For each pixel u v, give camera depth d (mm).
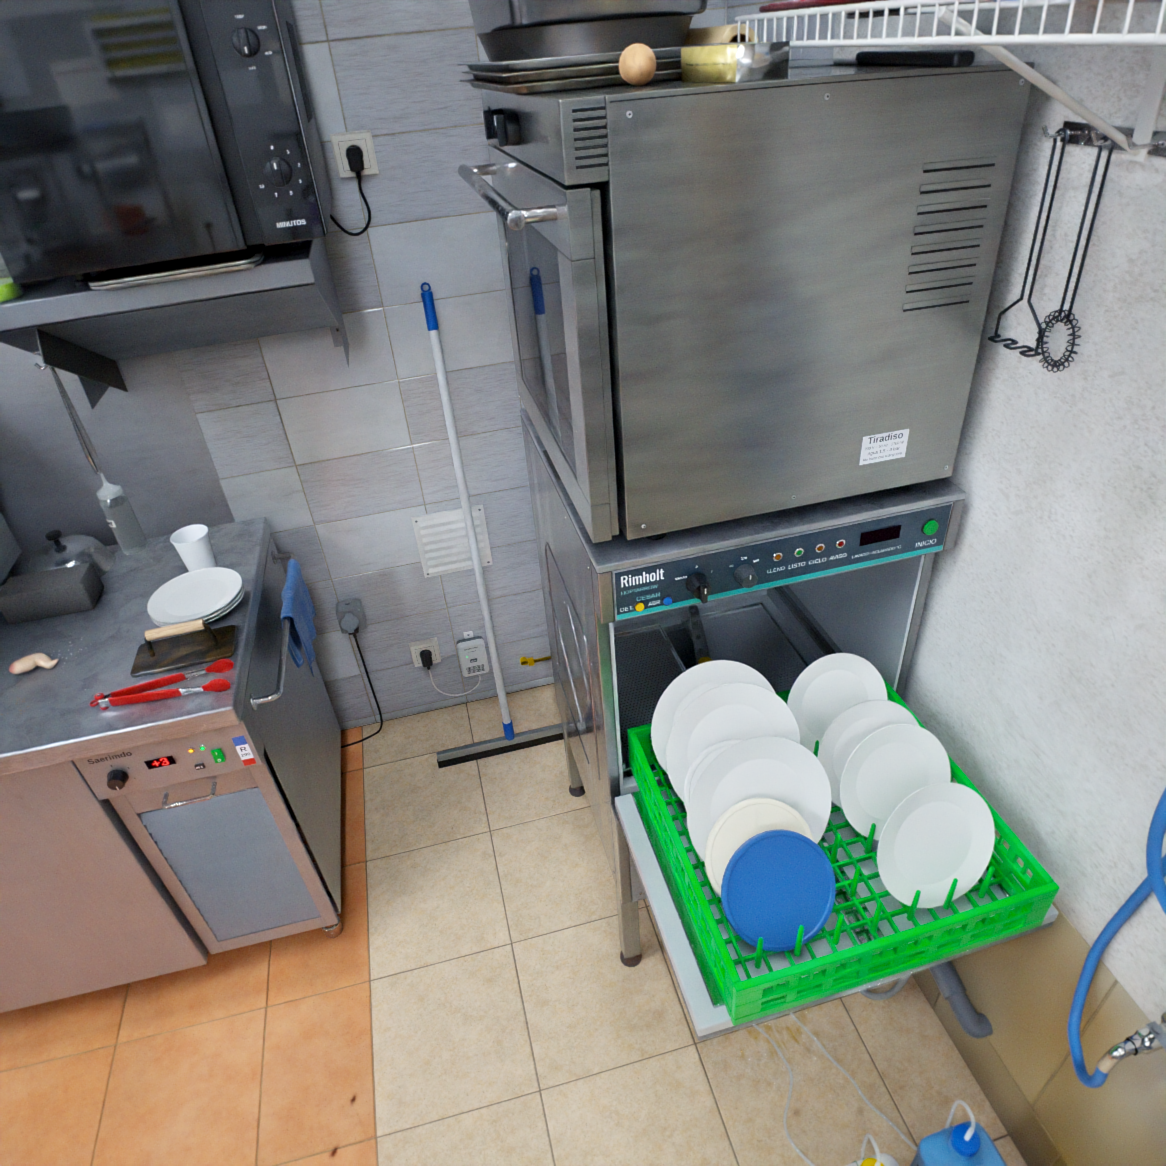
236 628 1526
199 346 1622
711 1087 1579
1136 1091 1101
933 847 1162
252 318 1485
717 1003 1094
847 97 852
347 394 1930
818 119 858
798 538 1167
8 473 1824
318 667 2355
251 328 1559
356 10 1513
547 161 894
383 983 1810
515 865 2052
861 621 1553
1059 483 1042
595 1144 1507
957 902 1196
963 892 1174
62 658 1498
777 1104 1541
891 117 876
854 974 1083
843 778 1236
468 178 1171
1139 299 867
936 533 1232
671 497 1087
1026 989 1323
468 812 2206
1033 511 1101
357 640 2258
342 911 1973
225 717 1358
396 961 1853
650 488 1070
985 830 1170
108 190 1122
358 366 1899
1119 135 803
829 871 1142
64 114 1059
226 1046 1709
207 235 1188
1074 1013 1137
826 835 1317
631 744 1402
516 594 2389
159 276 1220
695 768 1273
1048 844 1203
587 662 1379
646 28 964
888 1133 1481
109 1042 1728
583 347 938
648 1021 1697
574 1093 1587
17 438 1787
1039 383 1041
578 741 1760
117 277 1268
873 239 952
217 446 1919
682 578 1153
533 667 2564
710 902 1207
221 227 1187
